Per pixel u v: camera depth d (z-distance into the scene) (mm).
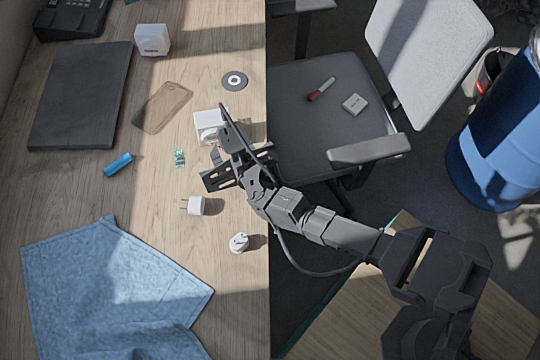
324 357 767
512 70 1225
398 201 1670
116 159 876
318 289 1500
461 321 493
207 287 762
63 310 723
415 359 695
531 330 792
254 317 746
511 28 2213
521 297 1500
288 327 1435
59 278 750
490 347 777
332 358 766
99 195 837
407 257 479
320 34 2063
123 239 787
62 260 767
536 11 2070
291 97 1309
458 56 900
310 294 1491
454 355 601
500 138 1331
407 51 1098
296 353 769
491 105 1351
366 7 2181
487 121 1387
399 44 1130
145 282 760
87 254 776
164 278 765
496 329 795
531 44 1100
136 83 969
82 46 991
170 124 921
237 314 747
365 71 1387
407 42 1088
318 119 1271
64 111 899
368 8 2178
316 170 1200
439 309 429
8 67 953
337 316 804
